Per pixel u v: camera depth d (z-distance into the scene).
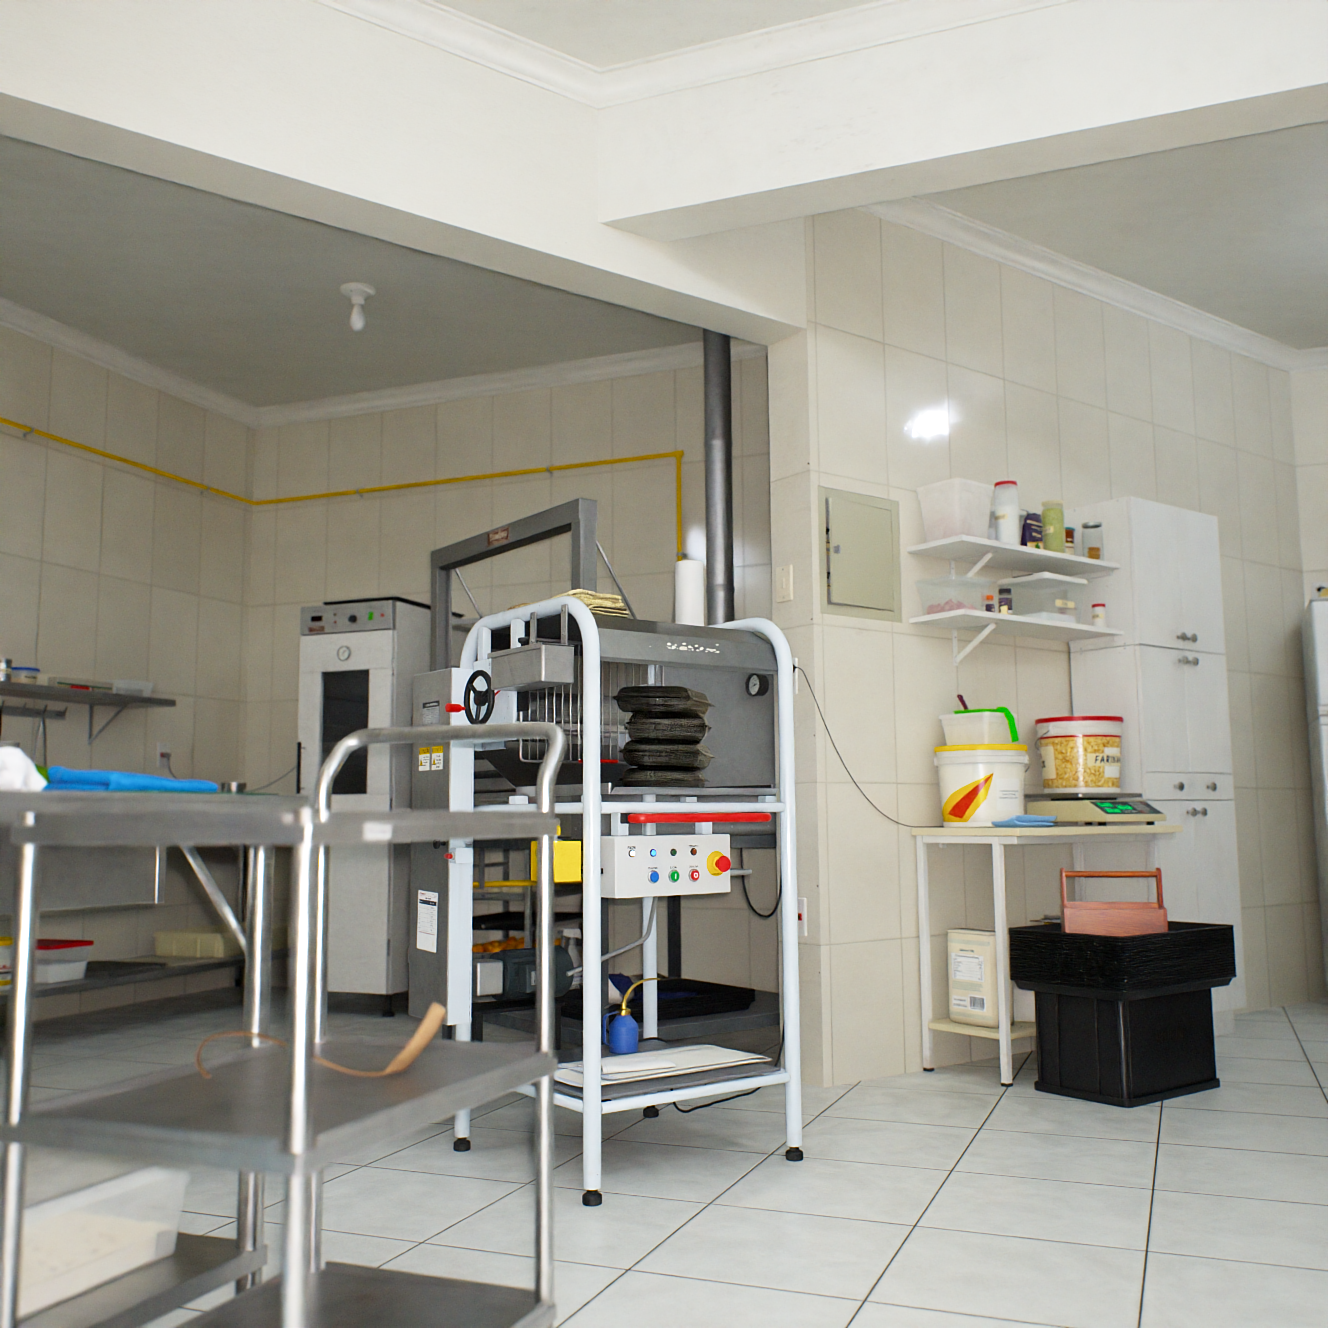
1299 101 3.255
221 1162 1.302
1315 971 5.917
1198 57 3.289
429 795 3.422
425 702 3.475
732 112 3.761
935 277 4.802
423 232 3.630
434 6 3.542
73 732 5.840
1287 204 4.759
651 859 3.032
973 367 4.881
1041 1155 3.247
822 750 4.220
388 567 6.691
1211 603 5.130
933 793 4.514
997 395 4.951
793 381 4.411
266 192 3.392
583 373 6.359
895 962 4.321
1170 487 5.603
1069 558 4.703
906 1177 3.060
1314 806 5.951
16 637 5.581
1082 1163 3.170
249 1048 1.791
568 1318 2.214
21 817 1.452
